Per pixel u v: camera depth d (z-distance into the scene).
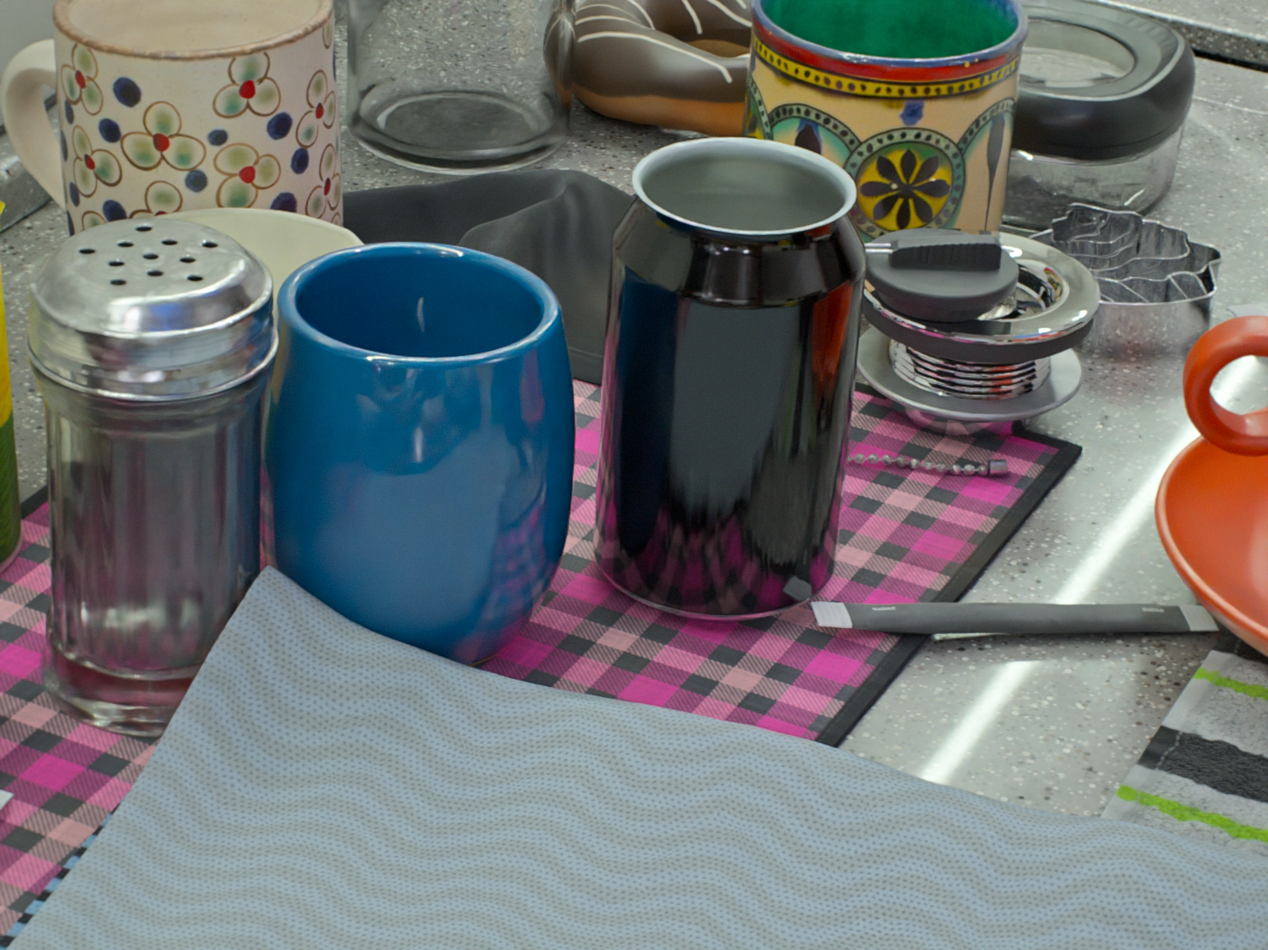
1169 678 0.910
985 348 0.984
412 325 0.905
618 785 0.834
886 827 0.823
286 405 0.851
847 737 0.877
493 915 0.796
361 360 0.834
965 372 1.001
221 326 0.802
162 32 1.025
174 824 0.819
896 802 0.828
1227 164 1.199
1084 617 0.922
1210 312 1.074
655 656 0.900
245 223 0.971
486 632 0.876
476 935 0.789
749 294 0.857
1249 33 1.307
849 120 1.039
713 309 0.859
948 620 0.914
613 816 0.826
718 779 0.834
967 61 1.033
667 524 0.893
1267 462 0.971
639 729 0.846
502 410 0.843
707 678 0.893
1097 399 1.043
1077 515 0.982
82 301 0.800
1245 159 1.203
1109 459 1.011
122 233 0.826
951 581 0.942
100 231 0.826
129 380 0.801
